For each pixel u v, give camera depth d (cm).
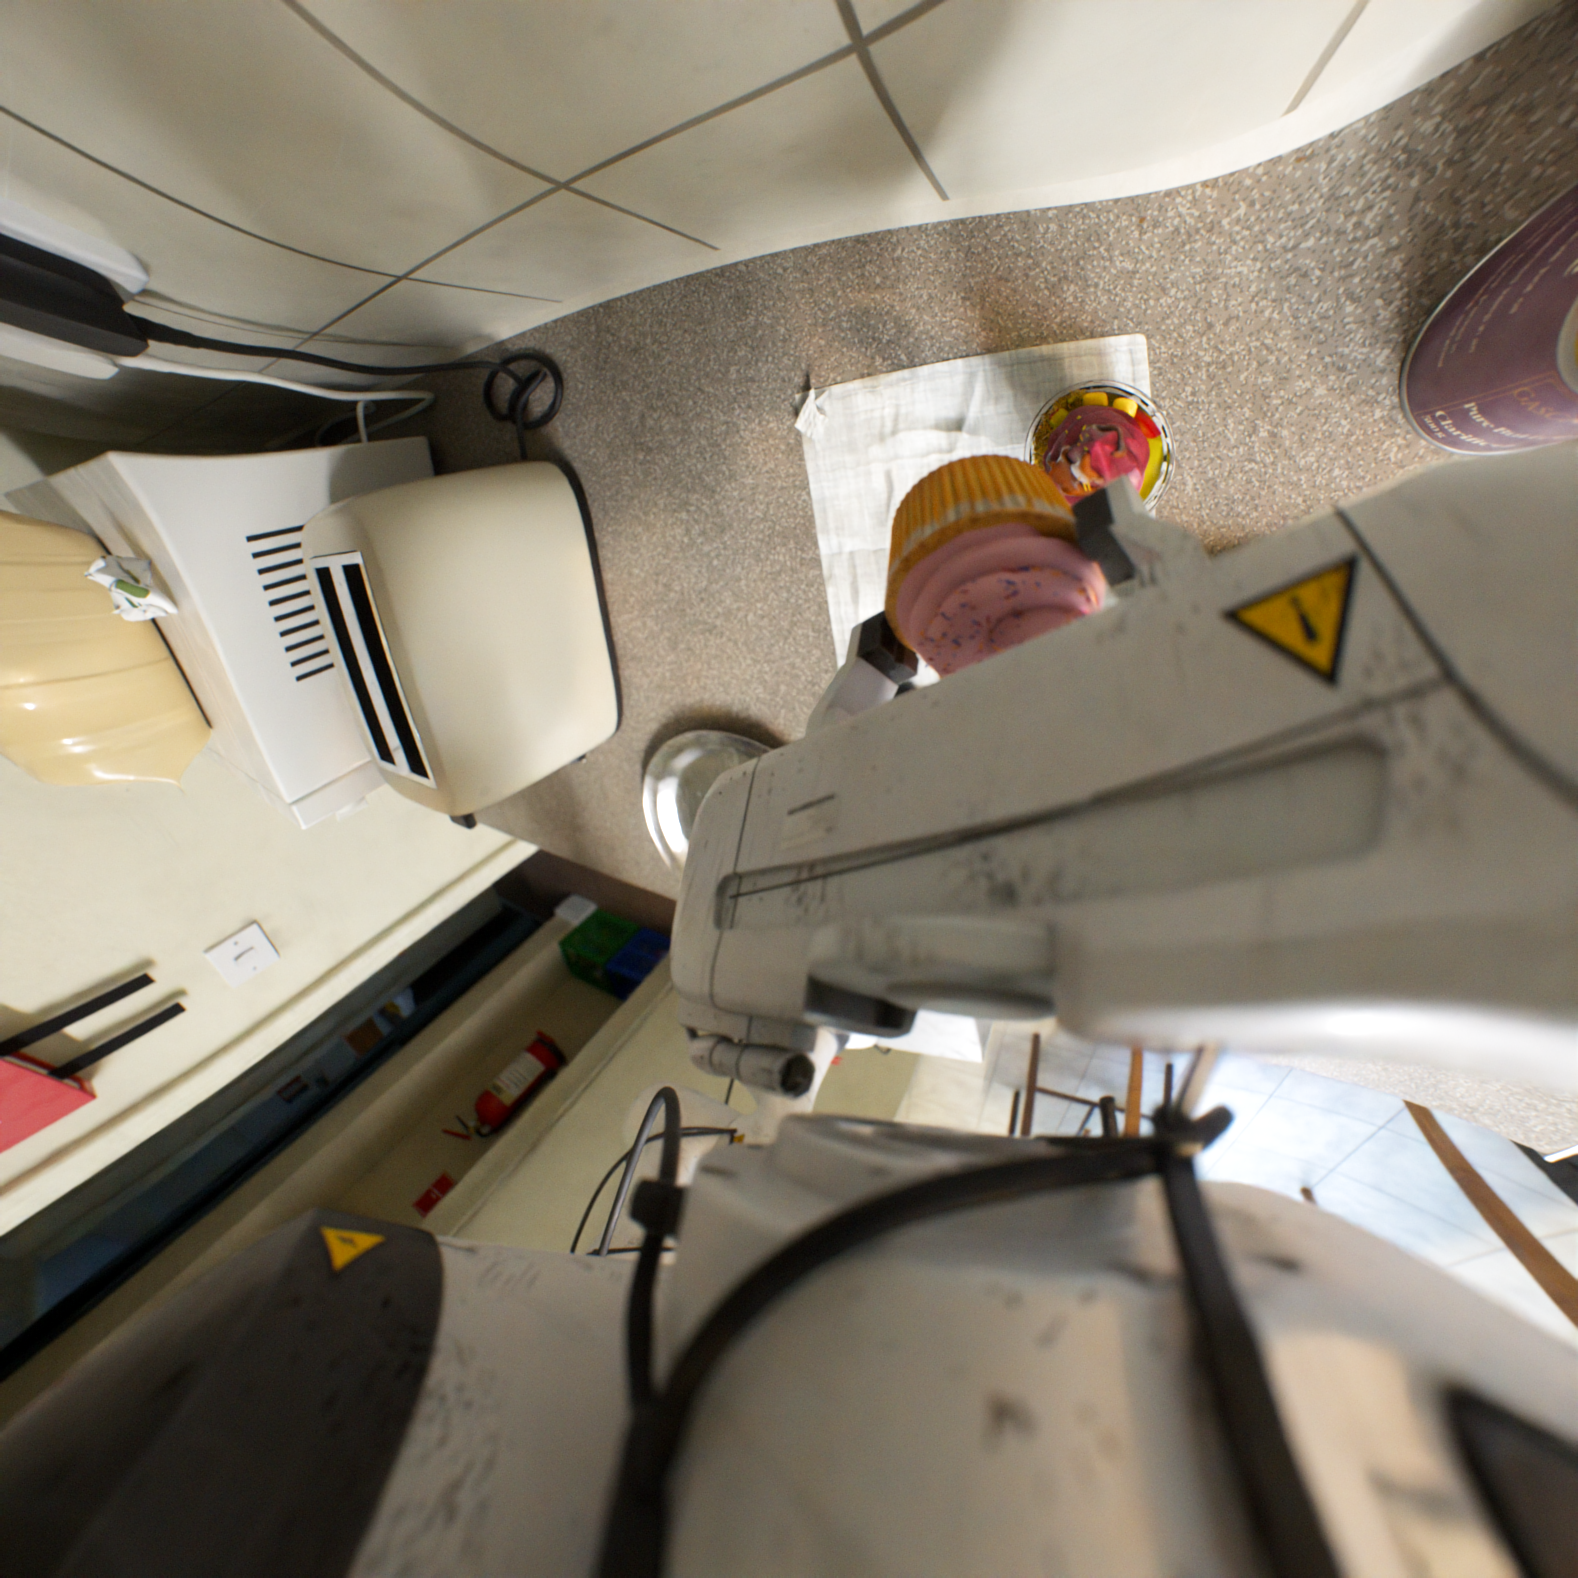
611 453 42.9
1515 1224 100.8
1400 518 5.9
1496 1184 120.9
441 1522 7.4
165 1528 6.7
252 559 38.0
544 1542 7.6
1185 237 22.0
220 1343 7.7
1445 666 5.0
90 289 23.4
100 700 40.8
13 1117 57.7
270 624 40.2
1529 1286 130.2
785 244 30.3
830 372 33.2
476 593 37.8
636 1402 5.7
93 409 45.4
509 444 47.2
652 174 21.2
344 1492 7.2
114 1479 6.9
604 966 231.3
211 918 71.8
